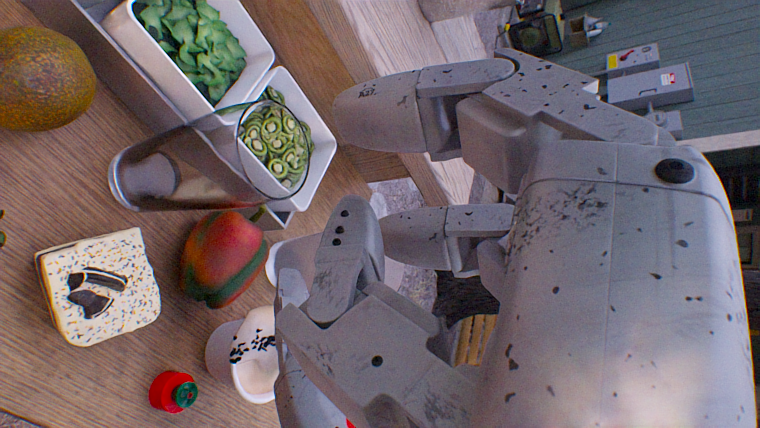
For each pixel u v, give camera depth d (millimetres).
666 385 61
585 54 5025
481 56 830
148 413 412
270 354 440
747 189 3655
